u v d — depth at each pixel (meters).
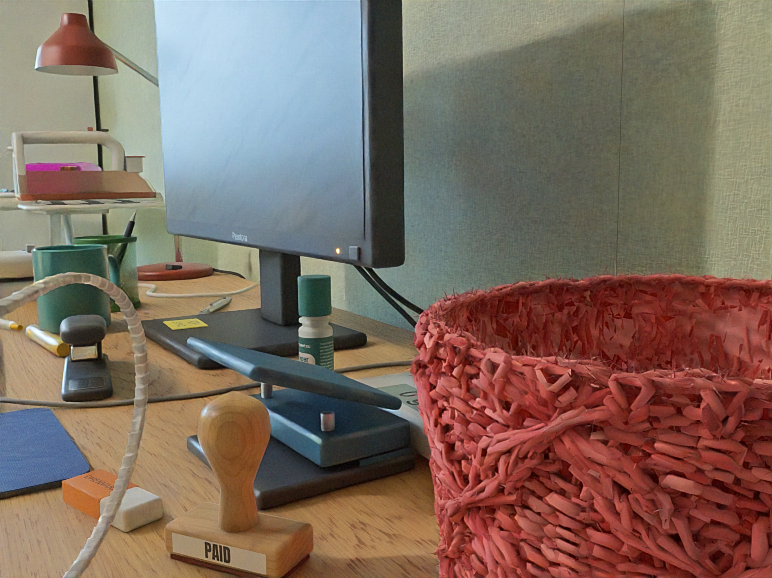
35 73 2.634
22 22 2.597
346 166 0.600
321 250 0.649
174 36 0.925
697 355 0.368
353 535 0.360
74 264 0.845
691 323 0.369
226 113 0.804
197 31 0.856
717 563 0.184
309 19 0.631
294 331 0.784
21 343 0.809
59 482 0.422
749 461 0.178
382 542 0.352
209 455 0.321
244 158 0.773
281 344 0.725
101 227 2.801
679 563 0.183
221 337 0.758
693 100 0.573
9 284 1.090
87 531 0.367
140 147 2.234
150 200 1.645
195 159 0.899
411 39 0.908
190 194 0.925
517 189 0.760
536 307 0.358
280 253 0.799
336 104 0.605
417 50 0.898
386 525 0.370
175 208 0.980
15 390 0.623
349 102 0.587
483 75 0.793
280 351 0.721
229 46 0.781
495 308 0.339
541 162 0.726
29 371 0.686
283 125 0.690
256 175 0.751
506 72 0.760
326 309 0.545
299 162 0.669
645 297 0.371
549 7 0.699
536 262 0.743
